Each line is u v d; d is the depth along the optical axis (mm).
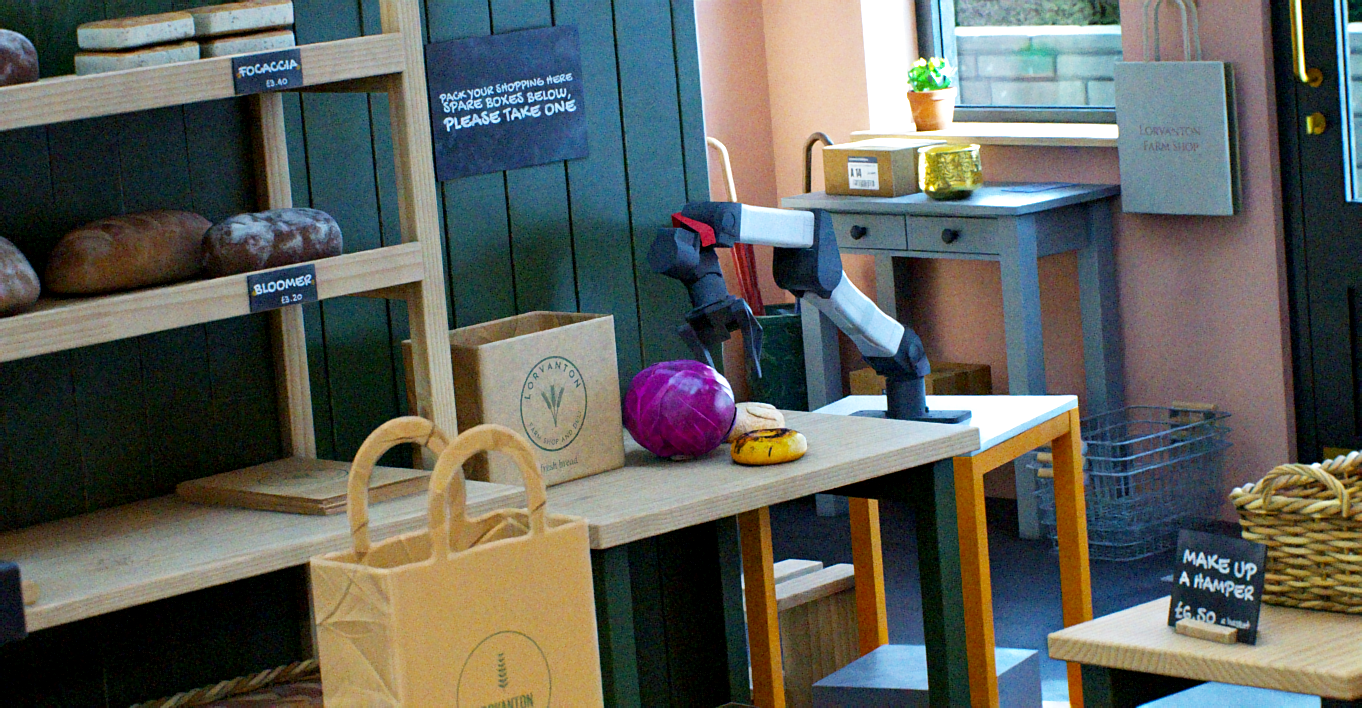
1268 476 4465
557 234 6008
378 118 5759
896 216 9174
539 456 5643
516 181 5946
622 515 5401
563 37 5990
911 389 6368
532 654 3426
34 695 5376
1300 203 8774
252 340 5598
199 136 5517
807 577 6742
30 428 5350
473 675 3381
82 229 5256
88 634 5431
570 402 5685
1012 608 8320
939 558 5859
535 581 3424
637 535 5397
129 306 5025
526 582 3417
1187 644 4380
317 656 5674
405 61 5323
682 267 5924
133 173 5444
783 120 9851
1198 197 8837
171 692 5532
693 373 5746
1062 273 9270
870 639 6709
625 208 6101
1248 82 8786
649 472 5708
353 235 5738
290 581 5666
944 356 9585
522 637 3417
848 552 9034
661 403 5718
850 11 9626
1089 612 6541
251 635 5623
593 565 5415
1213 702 7392
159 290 5058
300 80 5189
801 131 9812
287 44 5335
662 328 6167
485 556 3384
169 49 5197
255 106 5563
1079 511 6505
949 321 9554
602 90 6056
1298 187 8770
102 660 5452
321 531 5140
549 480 5657
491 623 3392
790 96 9820
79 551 5142
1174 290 9034
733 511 5519
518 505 5324
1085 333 9137
